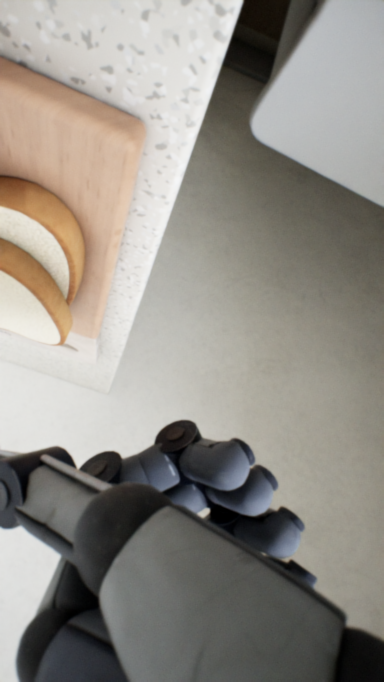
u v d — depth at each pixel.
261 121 0.441
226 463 0.109
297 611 0.059
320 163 0.469
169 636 0.059
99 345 0.342
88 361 0.366
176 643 0.058
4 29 0.107
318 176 0.763
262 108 0.427
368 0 0.318
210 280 0.649
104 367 0.417
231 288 0.654
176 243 0.655
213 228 0.678
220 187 0.705
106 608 0.070
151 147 0.129
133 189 0.142
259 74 0.785
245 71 0.785
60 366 0.473
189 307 0.628
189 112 0.114
